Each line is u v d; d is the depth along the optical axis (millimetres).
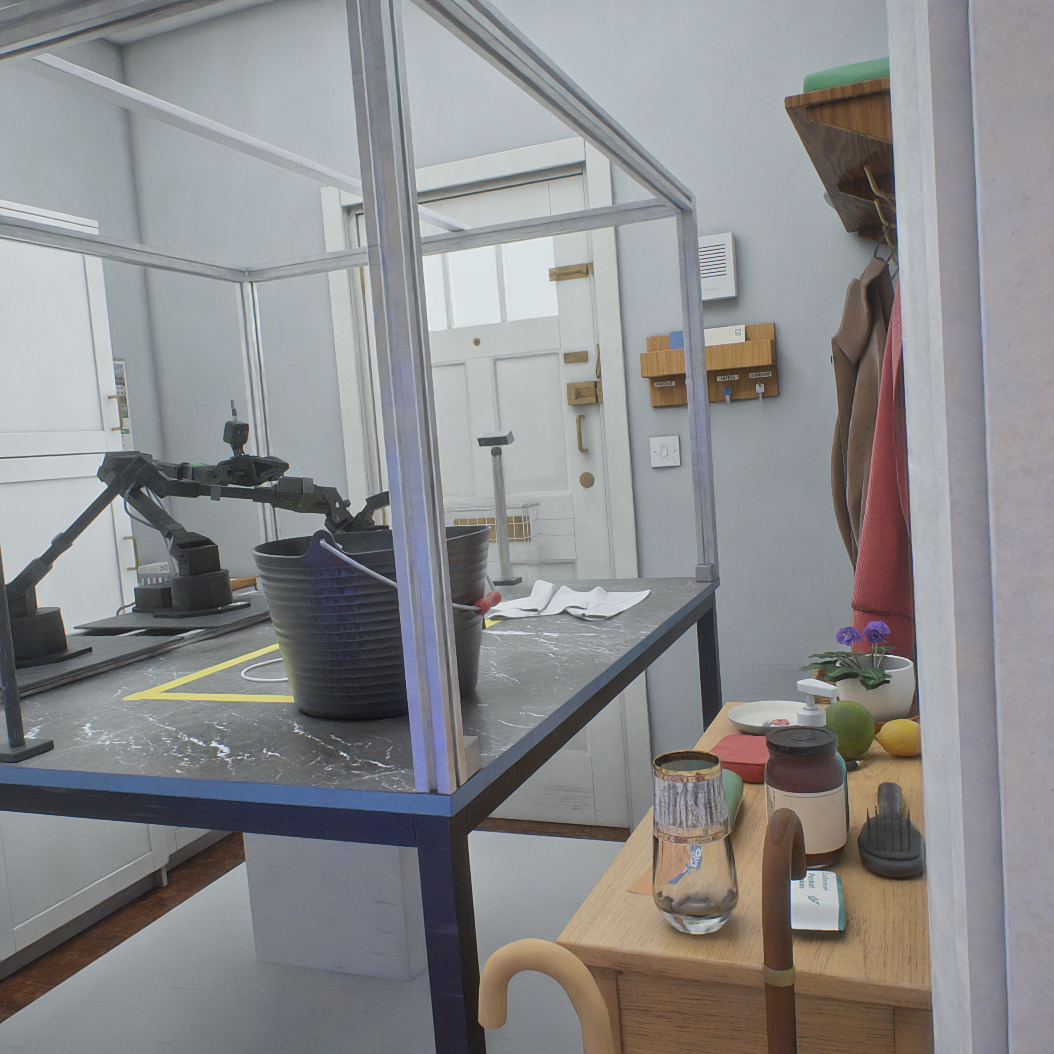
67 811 1197
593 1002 681
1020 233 238
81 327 2736
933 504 272
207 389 3456
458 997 1024
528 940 701
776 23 2639
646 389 2877
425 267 3156
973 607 255
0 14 1092
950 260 248
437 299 3152
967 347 249
